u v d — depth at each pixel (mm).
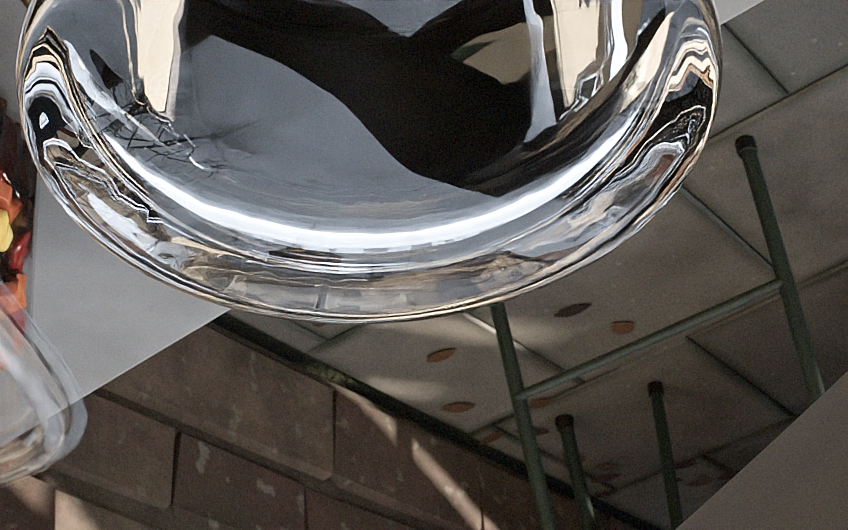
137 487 1597
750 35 1416
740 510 81
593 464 2333
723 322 1940
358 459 1973
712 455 2333
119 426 1611
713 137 1572
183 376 1754
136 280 262
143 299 268
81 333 278
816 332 1981
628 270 1804
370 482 1972
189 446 1698
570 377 1634
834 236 1760
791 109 1527
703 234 1740
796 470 73
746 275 1831
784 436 95
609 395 2112
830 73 1483
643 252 1769
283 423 1877
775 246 1496
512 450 2263
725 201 1679
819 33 1416
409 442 2094
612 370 2050
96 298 267
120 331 278
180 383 1744
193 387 1761
